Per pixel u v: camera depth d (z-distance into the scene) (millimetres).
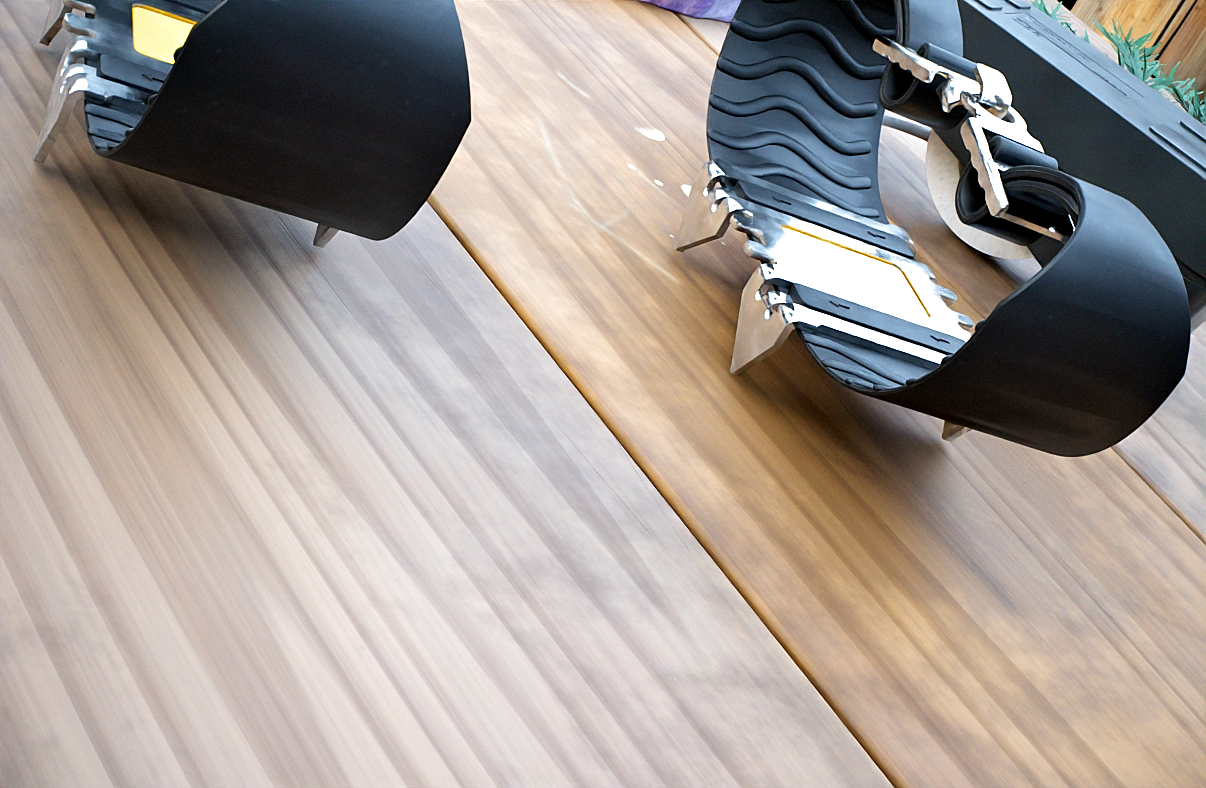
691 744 330
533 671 327
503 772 302
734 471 414
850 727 359
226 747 278
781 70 512
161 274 372
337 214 346
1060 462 497
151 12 407
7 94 399
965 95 434
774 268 448
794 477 424
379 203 341
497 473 371
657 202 510
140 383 340
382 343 389
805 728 350
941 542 431
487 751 305
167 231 385
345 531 334
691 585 370
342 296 397
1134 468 520
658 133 550
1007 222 418
